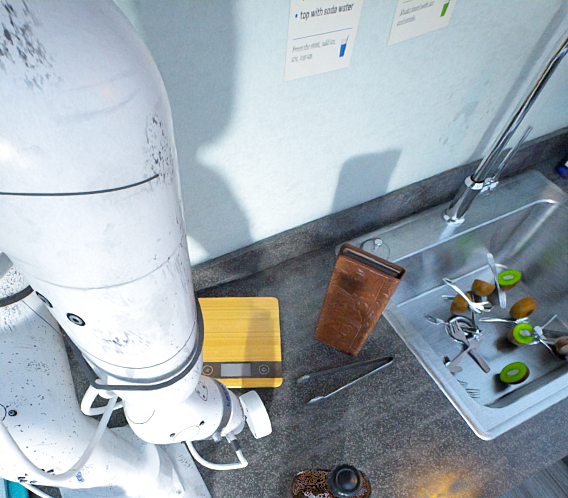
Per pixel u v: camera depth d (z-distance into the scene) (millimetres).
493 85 547
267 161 478
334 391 552
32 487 414
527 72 557
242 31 342
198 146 417
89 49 76
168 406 225
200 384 306
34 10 70
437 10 409
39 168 82
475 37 462
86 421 283
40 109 75
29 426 226
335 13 364
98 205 94
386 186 634
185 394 223
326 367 569
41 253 105
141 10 297
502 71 532
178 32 320
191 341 190
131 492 403
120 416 534
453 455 512
